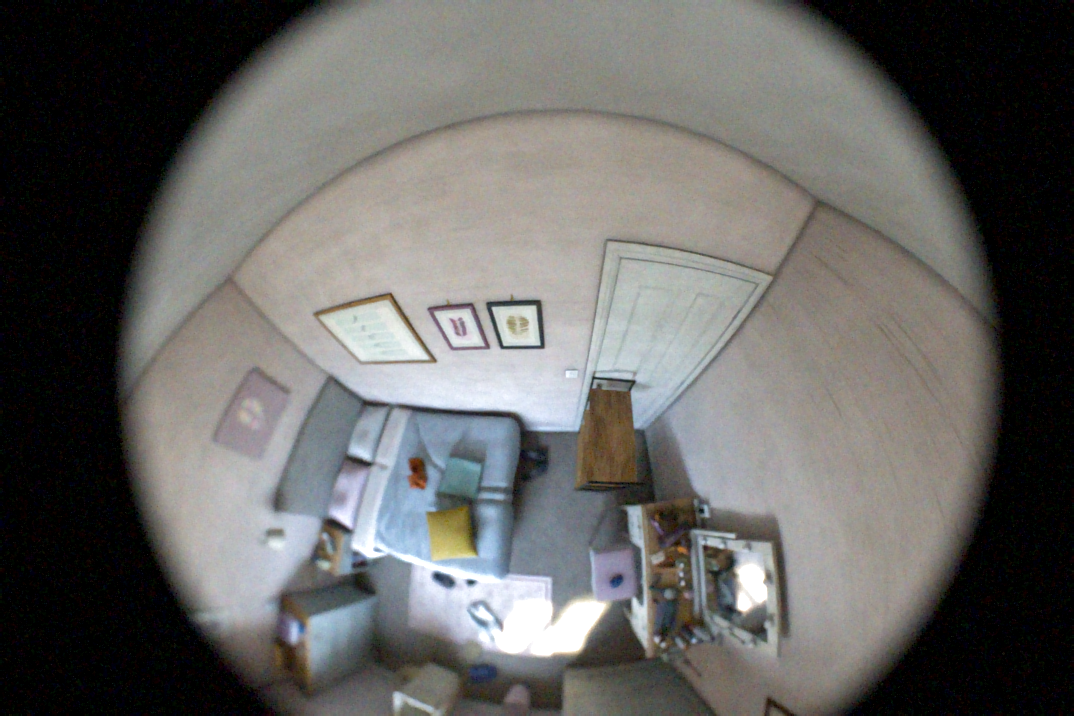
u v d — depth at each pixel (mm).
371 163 318
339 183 325
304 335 911
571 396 1611
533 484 1959
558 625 1116
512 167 430
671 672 585
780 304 620
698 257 629
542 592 1316
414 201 468
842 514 253
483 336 1024
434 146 339
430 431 1685
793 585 309
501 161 412
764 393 744
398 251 609
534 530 1683
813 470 427
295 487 816
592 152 395
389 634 790
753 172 332
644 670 686
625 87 155
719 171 370
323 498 1069
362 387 1578
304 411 1081
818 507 358
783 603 302
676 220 541
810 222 364
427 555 1067
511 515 1437
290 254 445
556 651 943
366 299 759
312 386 1184
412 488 1326
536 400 1676
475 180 451
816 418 454
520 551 1555
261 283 476
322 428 1221
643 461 2083
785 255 531
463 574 1022
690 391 1430
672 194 470
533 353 1170
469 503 1349
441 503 1321
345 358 1175
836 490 307
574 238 632
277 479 695
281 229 335
